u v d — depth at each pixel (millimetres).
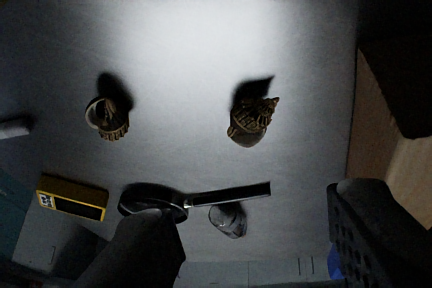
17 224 1748
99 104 223
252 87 216
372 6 152
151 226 57
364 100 185
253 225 471
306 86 212
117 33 177
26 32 170
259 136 227
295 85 212
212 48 187
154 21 170
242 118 208
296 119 245
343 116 239
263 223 463
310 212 423
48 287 2253
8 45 178
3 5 141
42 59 192
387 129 144
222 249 610
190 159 302
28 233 1842
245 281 1744
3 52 183
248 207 406
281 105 231
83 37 178
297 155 291
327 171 318
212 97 226
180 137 271
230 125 229
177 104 234
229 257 677
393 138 137
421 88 136
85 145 287
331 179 334
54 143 286
